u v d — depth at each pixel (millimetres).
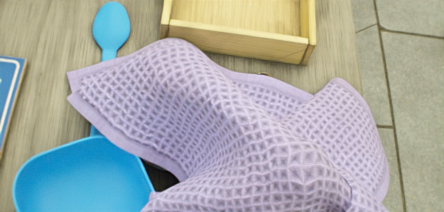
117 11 561
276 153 349
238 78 551
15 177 432
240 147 374
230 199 368
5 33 543
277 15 594
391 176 1407
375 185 525
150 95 427
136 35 563
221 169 390
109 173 485
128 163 474
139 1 583
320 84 568
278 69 569
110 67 531
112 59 538
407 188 1399
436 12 1688
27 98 515
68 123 510
